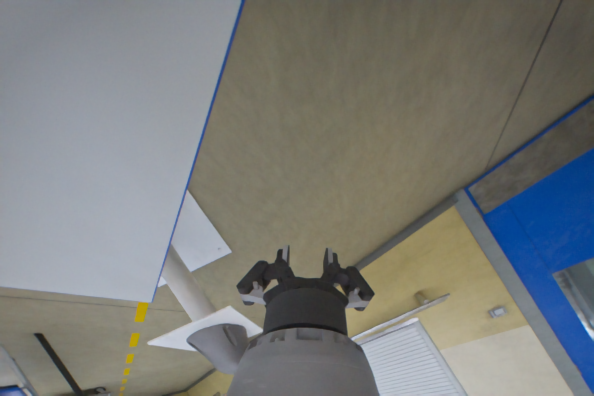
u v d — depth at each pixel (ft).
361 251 4.526
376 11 1.343
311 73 1.513
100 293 0.718
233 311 1.783
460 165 3.033
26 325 2.960
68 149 0.358
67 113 0.321
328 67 1.515
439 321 4.586
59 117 0.321
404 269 4.572
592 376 3.620
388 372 6.075
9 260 0.501
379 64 1.603
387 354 5.884
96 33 0.267
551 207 3.164
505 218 3.469
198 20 0.285
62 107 0.313
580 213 3.040
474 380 4.654
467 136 2.573
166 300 3.627
